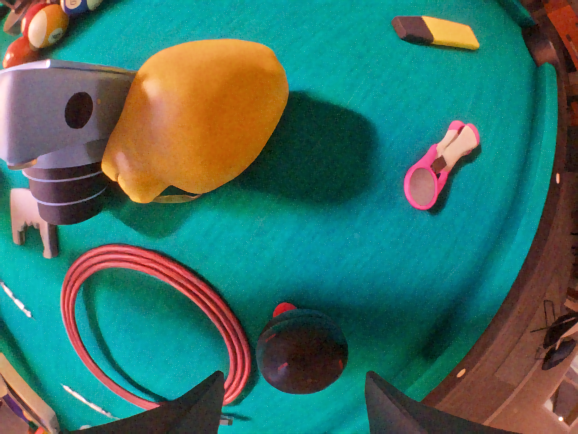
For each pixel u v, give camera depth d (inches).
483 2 5.51
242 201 6.02
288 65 5.61
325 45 5.59
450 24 5.25
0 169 4.51
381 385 2.31
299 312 5.14
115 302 6.04
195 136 2.99
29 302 5.56
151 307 6.17
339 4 5.37
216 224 6.03
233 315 6.25
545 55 5.89
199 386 2.30
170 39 5.10
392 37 5.68
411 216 6.53
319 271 6.47
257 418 7.26
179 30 5.07
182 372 6.61
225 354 6.61
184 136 2.93
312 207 6.20
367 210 6.36
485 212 6.88
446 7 5.55
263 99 3.45
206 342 6.49
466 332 5.74
